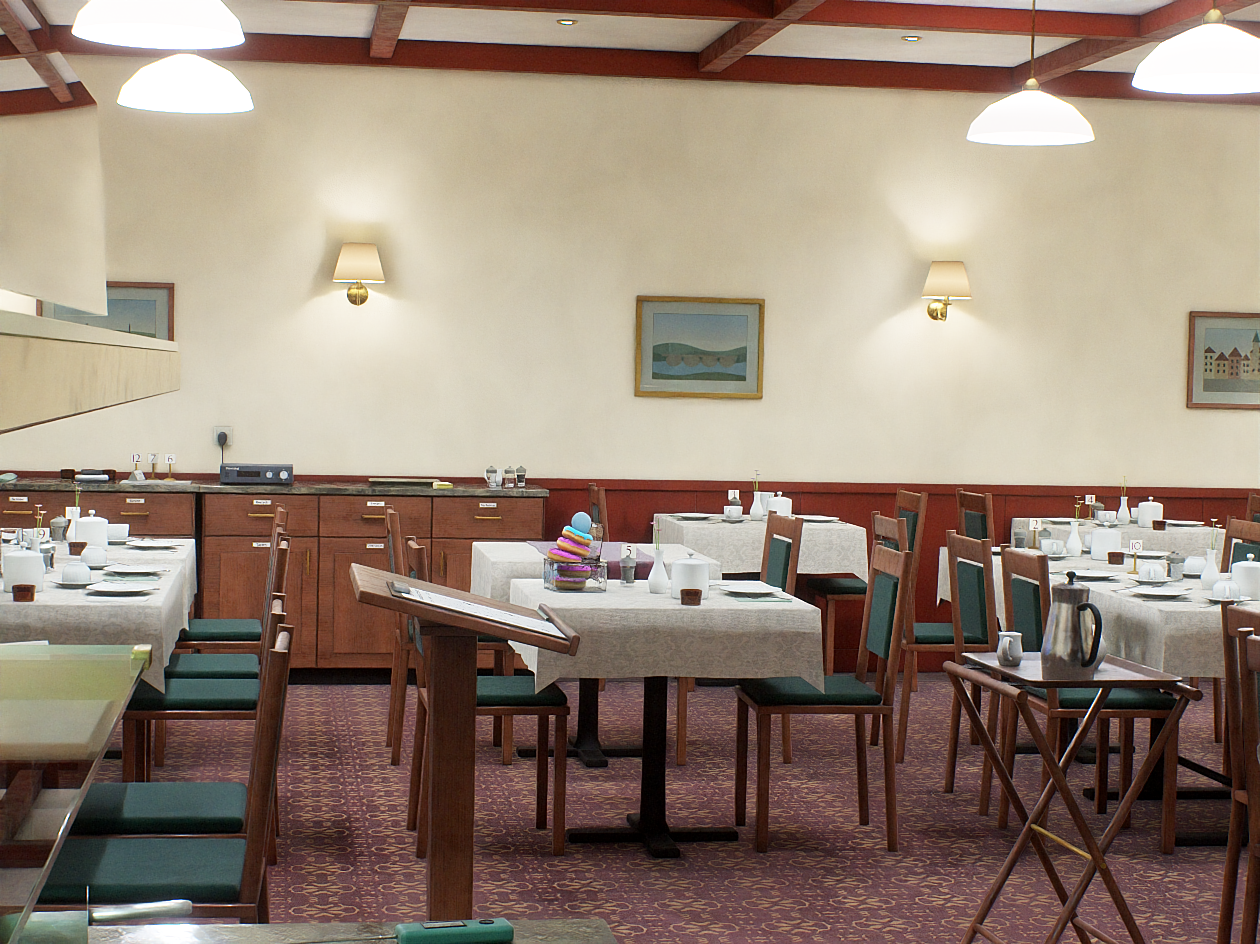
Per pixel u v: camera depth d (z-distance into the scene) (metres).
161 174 9.862
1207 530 9.932
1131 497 10.644
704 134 10.231
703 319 10.265
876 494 10.447
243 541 9.528
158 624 5.971
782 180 10.299
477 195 10.084
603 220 10.179
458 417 10.124
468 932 1.958
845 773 7.803
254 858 3.945
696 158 10.231
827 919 5.700
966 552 7.253
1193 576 7.473
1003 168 10.460
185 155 9.874
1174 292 10.624
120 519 9.443
